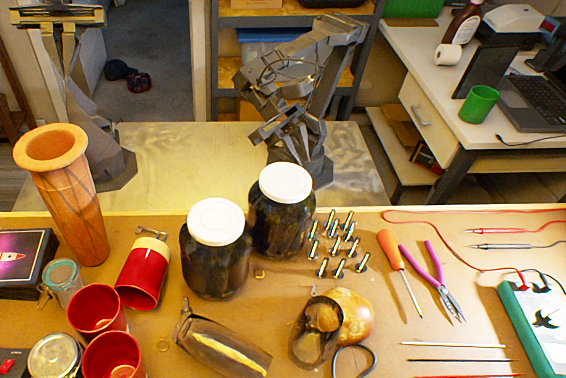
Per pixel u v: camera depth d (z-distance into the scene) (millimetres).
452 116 1263
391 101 2405
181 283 745
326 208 870
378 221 842
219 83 1972
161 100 2757
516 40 1521
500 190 1825
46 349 541
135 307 707
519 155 1284
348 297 657
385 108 2304
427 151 1928
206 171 1189
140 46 3325
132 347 591
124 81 2940
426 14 1763
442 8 1853
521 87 1339
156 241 722
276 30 1825
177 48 3289
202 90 2318
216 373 631
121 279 664
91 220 678
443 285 723
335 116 2487
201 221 620
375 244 801
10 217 863
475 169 1330
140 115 2637
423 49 1576
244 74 750
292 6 1741
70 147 637
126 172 1178
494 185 1862
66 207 627
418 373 625
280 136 748
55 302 720
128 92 2835
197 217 627
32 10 622
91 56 2760
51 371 521
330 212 800
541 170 1337
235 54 2169
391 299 715
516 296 677
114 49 3296
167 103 2730
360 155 1230
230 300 720
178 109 2678
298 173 694
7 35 2070
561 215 845
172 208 1089
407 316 692
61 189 596
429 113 1410
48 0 601
